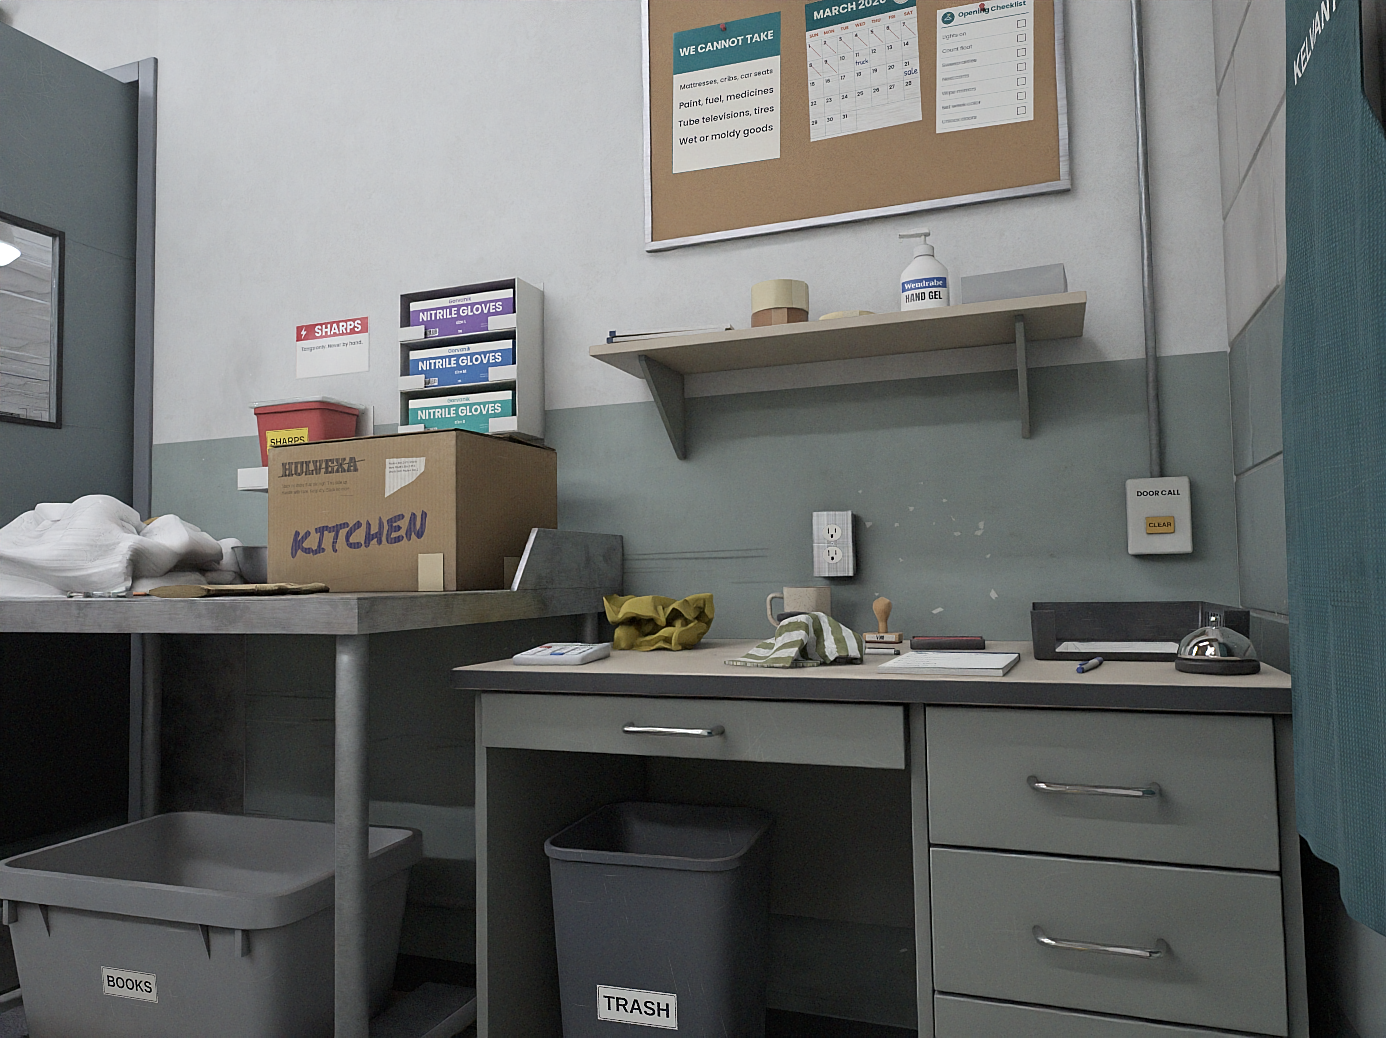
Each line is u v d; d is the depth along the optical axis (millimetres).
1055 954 1013
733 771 1724
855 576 1695
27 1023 1552
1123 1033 987
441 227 2041
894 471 1679
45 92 2172
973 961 1042
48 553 1688
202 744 2209
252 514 2189
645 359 1654
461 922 1947
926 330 1521
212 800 2191
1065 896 1013
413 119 2080
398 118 2094
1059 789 985
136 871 1799
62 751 2125
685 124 1837
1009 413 1615
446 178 2042
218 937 1407
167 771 2243
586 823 1420
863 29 1722
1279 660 1231
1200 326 1520
